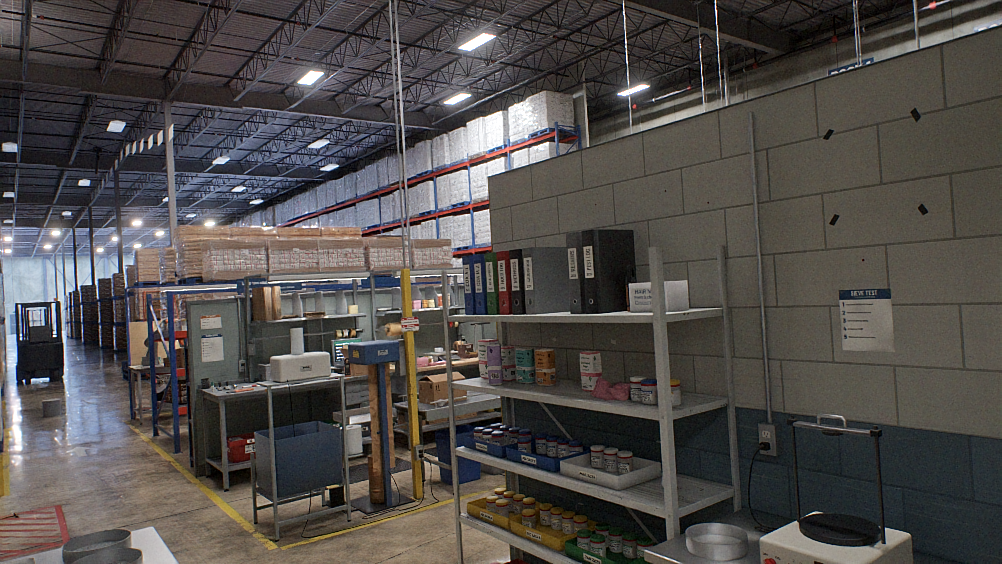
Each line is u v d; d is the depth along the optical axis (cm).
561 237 346.1
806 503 244.3
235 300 706.4
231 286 1128.0
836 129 230.5
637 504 254.8
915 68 210.0
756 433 259.7
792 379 246.9
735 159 262.6
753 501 261.8
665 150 290.0
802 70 2022.9
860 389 227.3
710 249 273.4
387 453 544.2
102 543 235.9
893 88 215.4
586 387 302.2
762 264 254.9
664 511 244.3
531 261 312.7
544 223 356.5
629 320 254.6
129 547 229.3
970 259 200.0
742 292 262.3
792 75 2048.9
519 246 374.5
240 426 703.5
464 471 598.6
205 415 674.2
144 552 227.5
